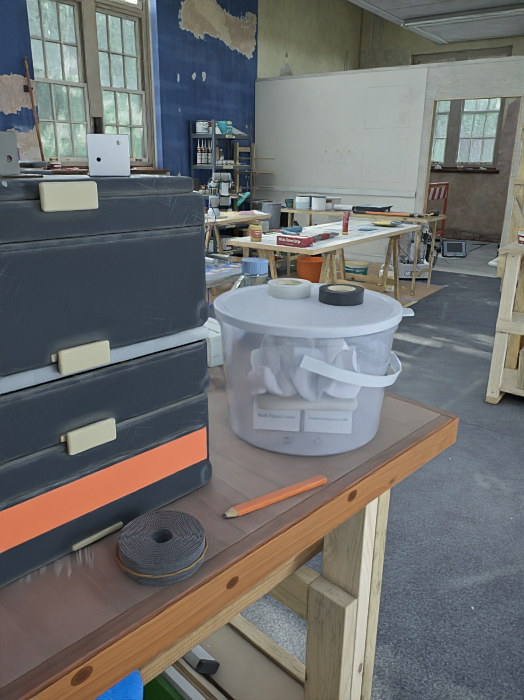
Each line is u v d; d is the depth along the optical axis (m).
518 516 2.255
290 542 0.649
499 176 9.503
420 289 6.214
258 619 1.736
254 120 8.311
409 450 0.819
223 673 1.289
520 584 1.892
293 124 7.967
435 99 6.773
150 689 1.103
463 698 1.488
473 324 4.906
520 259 3.355
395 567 1.965
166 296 0.597
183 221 0.591
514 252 3.009
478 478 2.523
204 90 7.372
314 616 1.063
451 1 6.985
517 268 3.044
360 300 0.831
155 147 7.040
